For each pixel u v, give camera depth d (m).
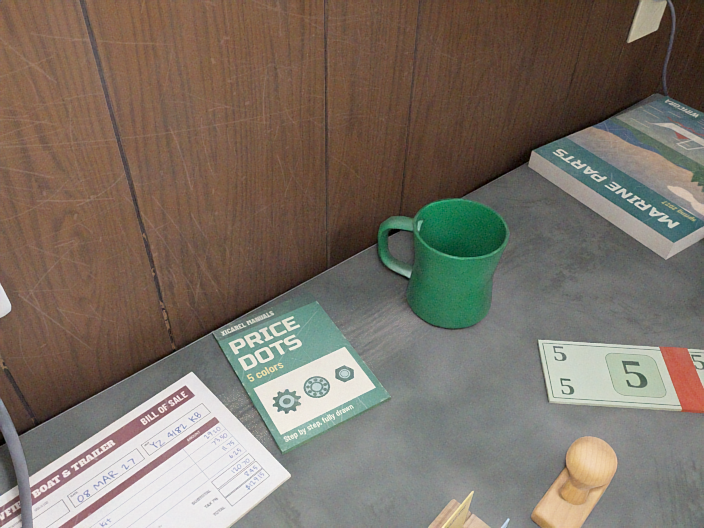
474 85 0.658
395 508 0.457
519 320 0.592
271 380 0.532
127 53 0.401
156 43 0.410
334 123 0.556
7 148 0.385
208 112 0.465
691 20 0.910
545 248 0.668
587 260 0.655
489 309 0.594
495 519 0.452
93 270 0.476
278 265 0.613
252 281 0.601
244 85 0.472
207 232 0.529
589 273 0.641
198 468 0.474
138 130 0.436
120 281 0.498
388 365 0.551
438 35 0.580
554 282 0.630
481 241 0.588
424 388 0.534
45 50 0.368
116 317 0.516
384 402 0.523
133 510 0.449
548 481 0.474
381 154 0.621
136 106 0.425
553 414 0.517
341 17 0.496
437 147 0.676
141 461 0.477
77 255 0.460
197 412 0.509
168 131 0.452
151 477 0.468
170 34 0.413
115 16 0.384
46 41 0.366
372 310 0.599
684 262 0.655
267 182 0.543
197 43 0.429
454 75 0.627
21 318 0.458
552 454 0.491
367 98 0.565
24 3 0.348
